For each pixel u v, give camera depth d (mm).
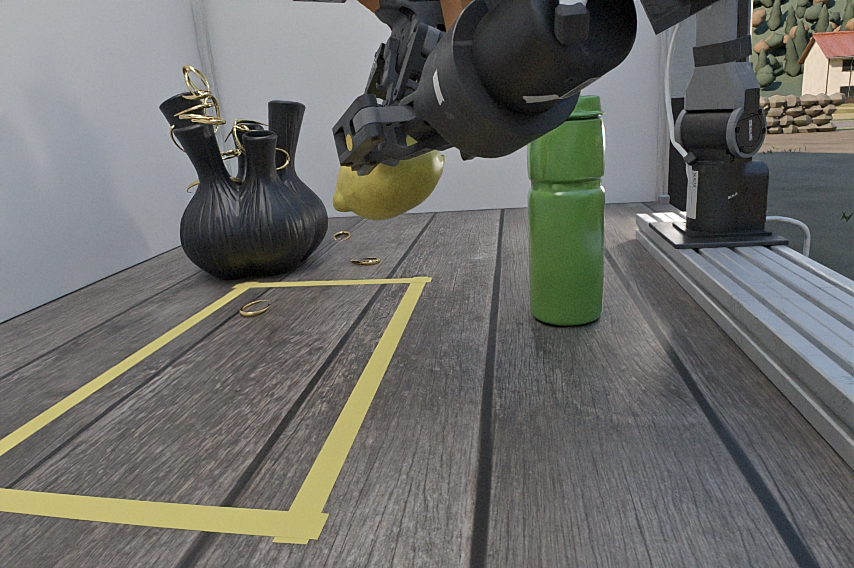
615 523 274
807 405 339
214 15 1142
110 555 276
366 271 777
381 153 344
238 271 770
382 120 298
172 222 1050
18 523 304
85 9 829
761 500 278
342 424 387
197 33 1139
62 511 312
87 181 834
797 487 284
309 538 280
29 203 726
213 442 376
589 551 257
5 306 685
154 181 998
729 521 267
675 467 311
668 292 595
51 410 437
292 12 1117
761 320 406
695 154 640
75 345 580
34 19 734
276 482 328
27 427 412
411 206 457
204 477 338
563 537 268
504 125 258
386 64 423
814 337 372
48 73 759
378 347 514
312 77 1153
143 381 480
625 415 369
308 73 1152
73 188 805
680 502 283
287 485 325
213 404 430
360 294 676
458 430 369
